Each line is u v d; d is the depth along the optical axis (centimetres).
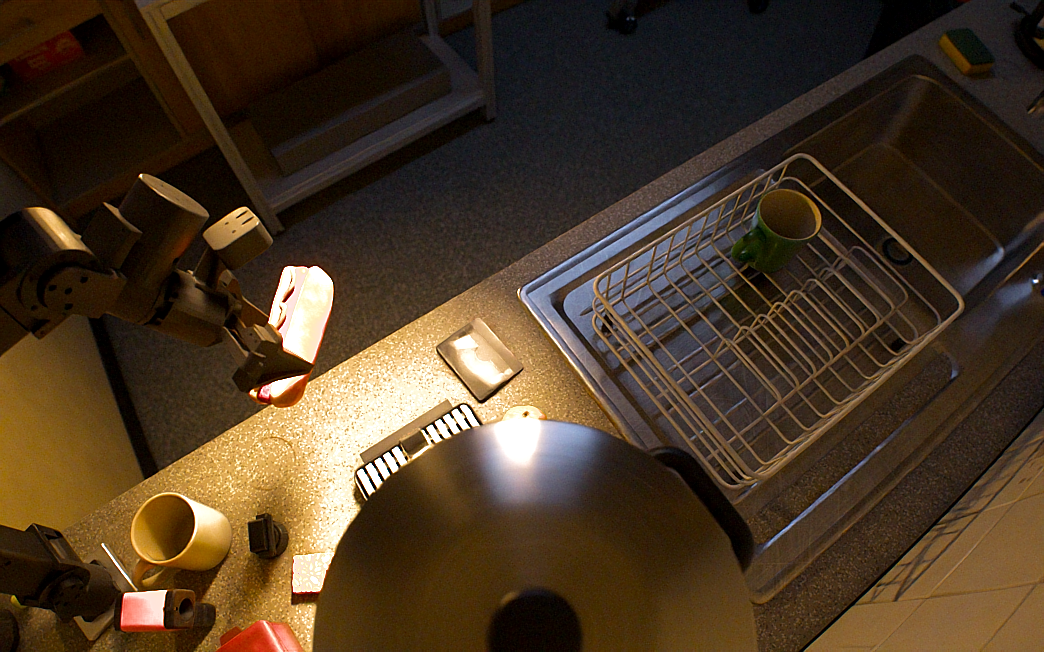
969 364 80.3
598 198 207.4
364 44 226.6
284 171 193.5
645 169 212.7
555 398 80.0
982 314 83.8
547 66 237.2
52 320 41.9
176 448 170.8
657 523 34.6
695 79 232.5
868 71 107.0
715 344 83.4
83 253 40.9
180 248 48.0
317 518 73.7
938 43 110.9
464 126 223.8
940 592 52.4
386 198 209.5
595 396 79.6
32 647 66.4
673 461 44.0
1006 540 51.0
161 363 183.1
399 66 203.5
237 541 72.5
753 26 246.8
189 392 178.6
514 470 36.1
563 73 235.3
